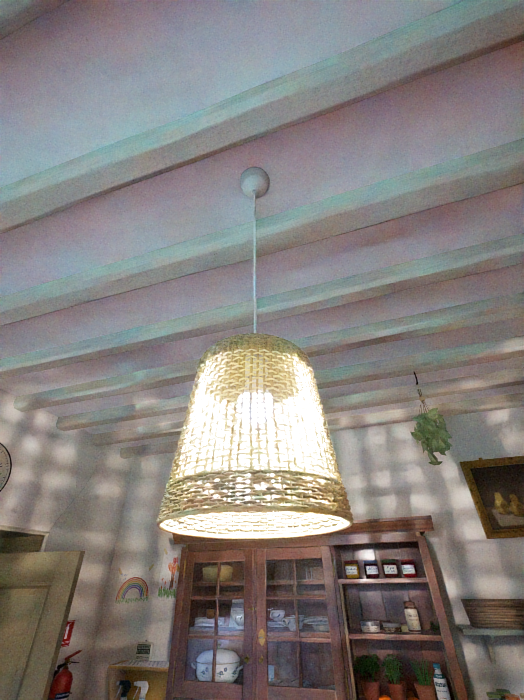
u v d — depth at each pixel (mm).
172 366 1814
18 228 1122
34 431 2176
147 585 2401
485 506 2033
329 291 1306
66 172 911
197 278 1316
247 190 985
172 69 782
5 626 1711
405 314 1510
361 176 994
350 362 1833
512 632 1561
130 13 705
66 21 713
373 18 716
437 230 1151
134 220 1103
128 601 2381
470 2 679
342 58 739
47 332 1581
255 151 933
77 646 2177
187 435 457
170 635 2185
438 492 2158
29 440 2132
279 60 771
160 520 405
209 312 1458
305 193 1035
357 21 719
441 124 884
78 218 1095
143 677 2095
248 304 1409
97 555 2464
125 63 772
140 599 2363
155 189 1018
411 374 1804
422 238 1177
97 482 2595
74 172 906
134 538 2626
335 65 736
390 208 1000
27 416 2149
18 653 1631
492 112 863
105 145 915
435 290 1388
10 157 937
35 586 1806
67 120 864
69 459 2391
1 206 977
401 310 1488
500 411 2307
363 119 872
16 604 1760
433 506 2124
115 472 2799
